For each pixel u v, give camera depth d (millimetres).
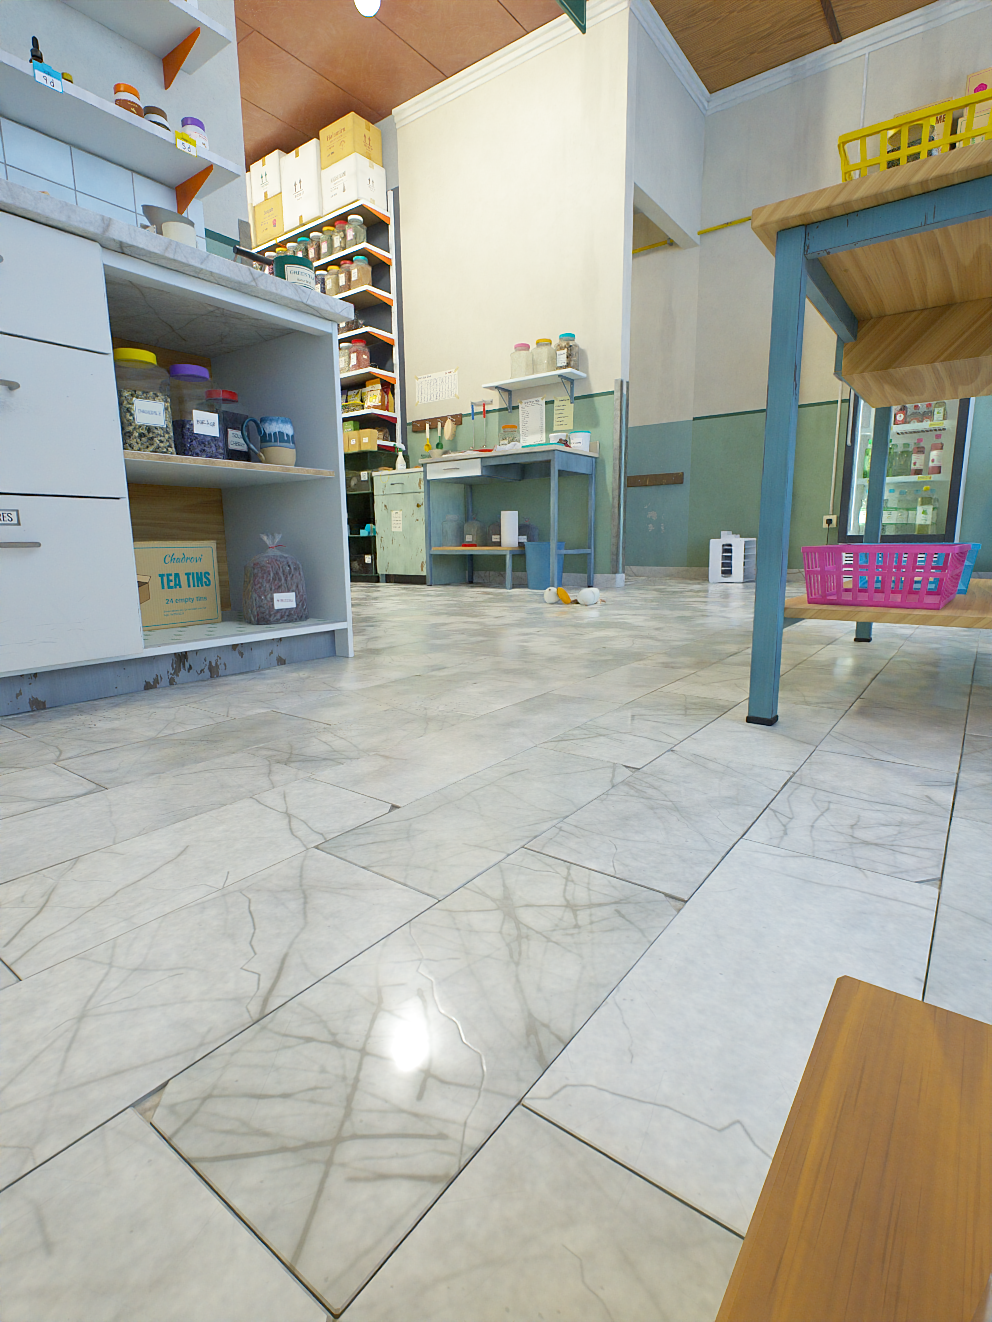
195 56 1804
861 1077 238
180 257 1300
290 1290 282
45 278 1151
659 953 507
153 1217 313
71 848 693
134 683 1413
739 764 929
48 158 1620
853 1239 183
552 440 4273
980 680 1448
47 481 1183
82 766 948
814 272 1086
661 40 4044
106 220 1190
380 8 3874
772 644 1091
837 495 4589
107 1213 315
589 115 3972
